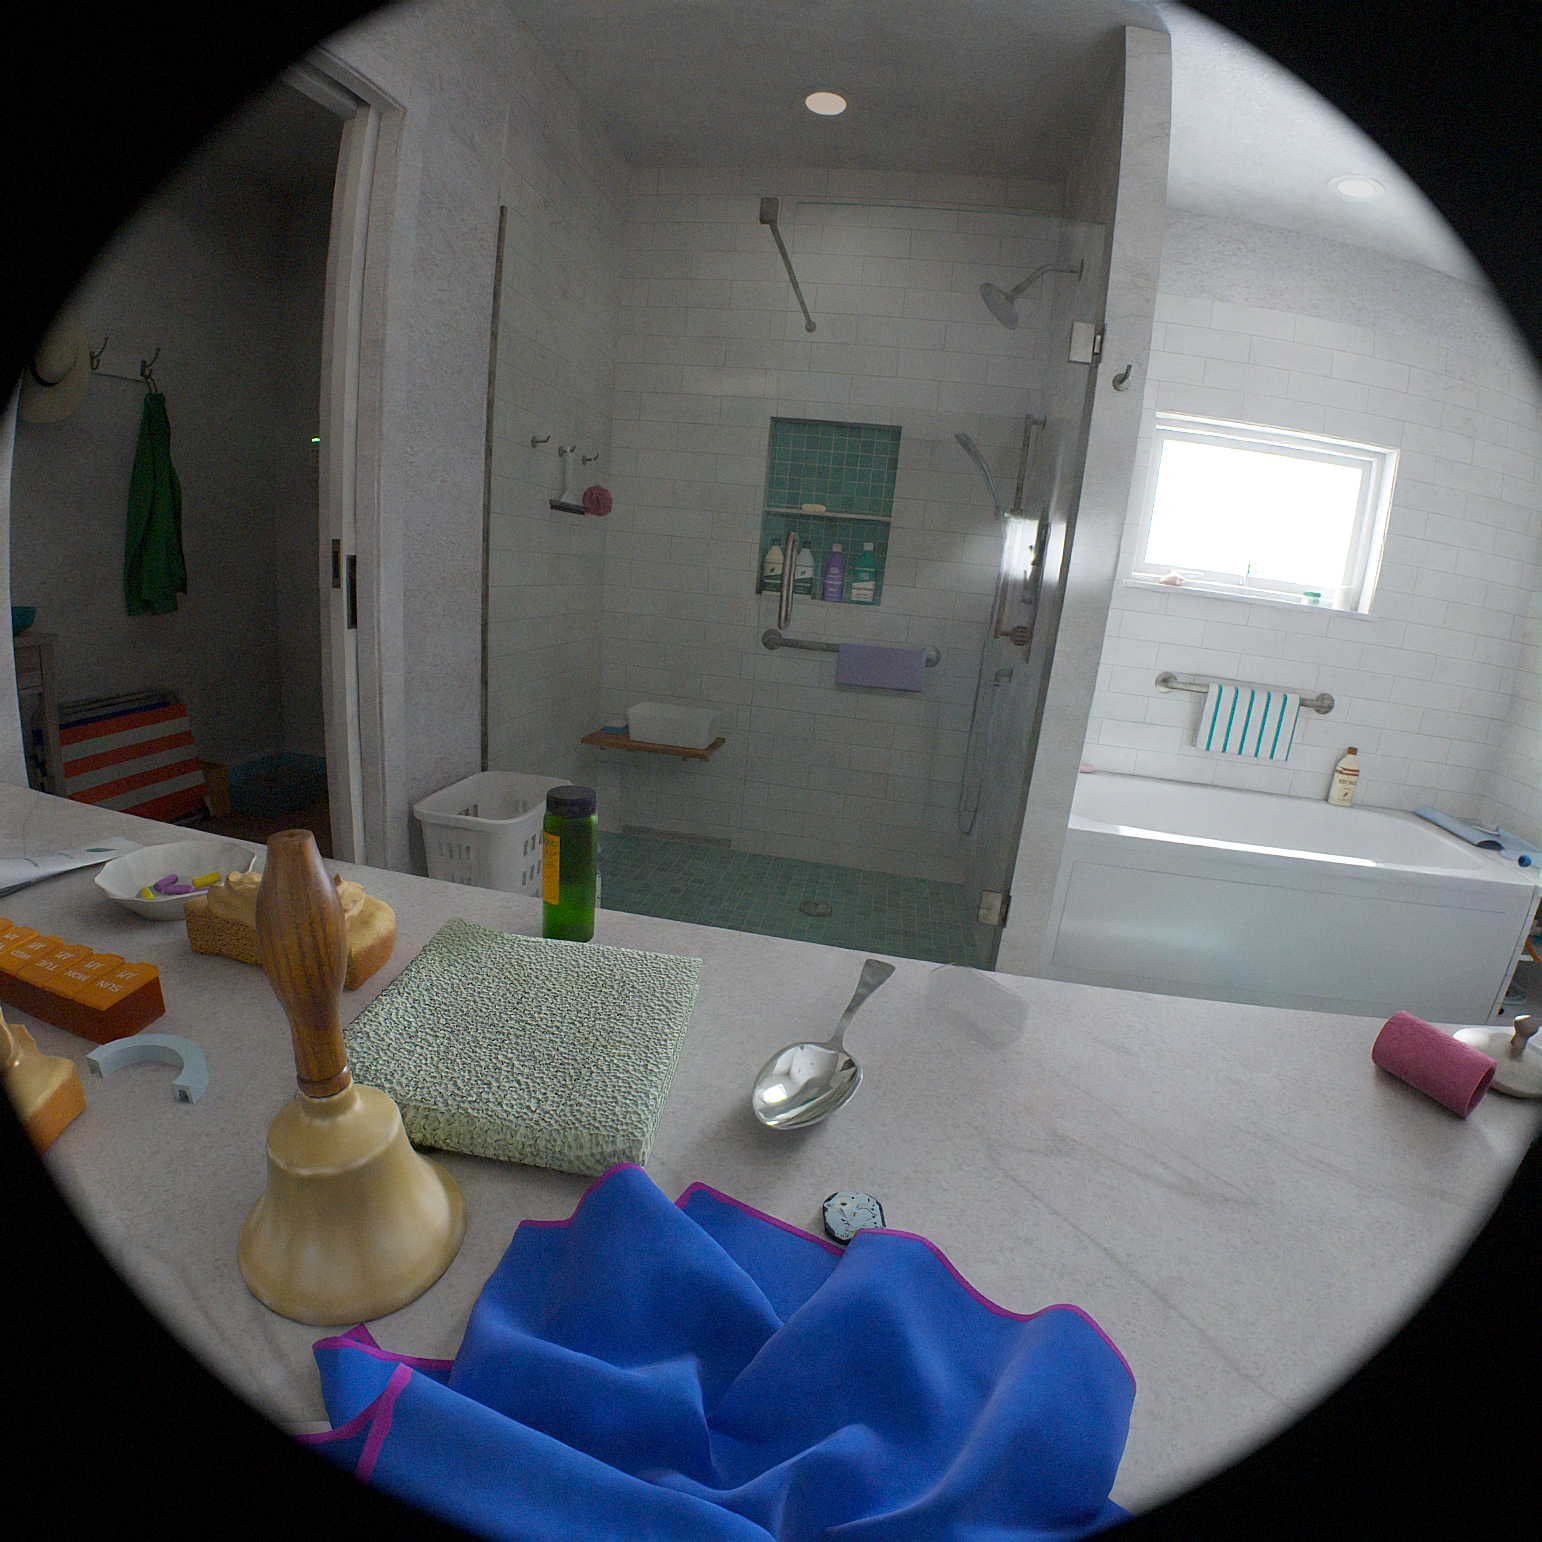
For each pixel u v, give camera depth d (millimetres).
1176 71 1523
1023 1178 308
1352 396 2283
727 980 444
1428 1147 324
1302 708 2548
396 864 1712
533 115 1745
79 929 398
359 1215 219
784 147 2204
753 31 1625
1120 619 2584
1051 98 1767
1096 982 2110
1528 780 2268
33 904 413
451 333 1635
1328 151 1664
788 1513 162
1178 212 2248
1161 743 2658
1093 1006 450
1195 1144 332
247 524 2861
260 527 2932
